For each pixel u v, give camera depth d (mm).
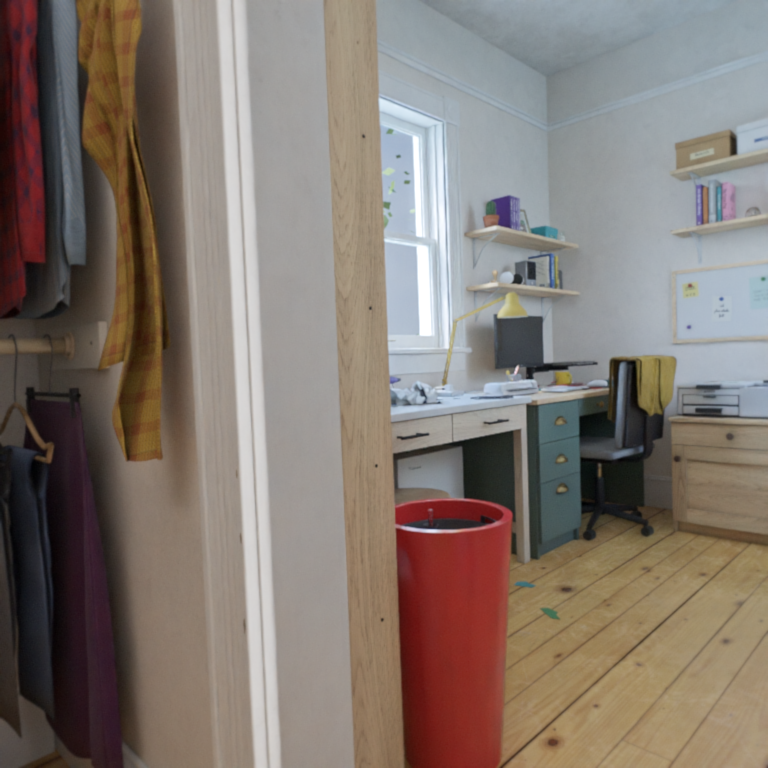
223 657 876
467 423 2378
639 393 2862
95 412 1229
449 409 2278
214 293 839
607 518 3412
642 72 3543
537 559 2765
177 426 977
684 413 3092
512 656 1888
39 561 1121
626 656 1861
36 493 1140
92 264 1193
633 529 3183
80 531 1151
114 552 1201
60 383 1371
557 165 3956
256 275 820
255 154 817
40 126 1175
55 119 1060
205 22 810
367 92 1199
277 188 843
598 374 3843
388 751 1254
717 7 3242
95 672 1086
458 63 3311
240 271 808
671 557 2733
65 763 1452
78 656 1181
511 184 3692
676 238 3465
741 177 3217
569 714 1573
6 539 1075
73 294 1278
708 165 3146
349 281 1168
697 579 2461
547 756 1412
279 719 851
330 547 916
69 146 1051
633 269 3648
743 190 3214
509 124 3672
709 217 3177
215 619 893
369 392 1208
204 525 887
